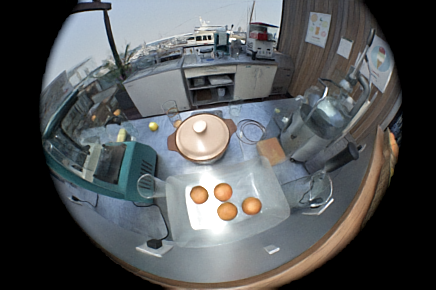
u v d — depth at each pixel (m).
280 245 0.076
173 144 0.330
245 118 0.565
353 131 0.675
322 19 0.678
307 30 1.087
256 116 0.574
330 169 0.270
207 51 1.450
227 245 0.137
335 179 0.232
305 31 1.148
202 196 0.268
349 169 0.187
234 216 0.222
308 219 0.120
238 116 0.576
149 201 0.224
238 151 0.426
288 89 2.145
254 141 0.453
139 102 1.512
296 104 0.656
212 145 0.319
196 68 1.346
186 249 0.113
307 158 0.316
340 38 0.563
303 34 1.226
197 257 0.081
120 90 1.855
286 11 1.298
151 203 0.245
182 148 0.321
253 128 0.514
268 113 0.591
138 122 0.545
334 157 0.268
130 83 1.224
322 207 0.121
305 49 1.338
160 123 0.542
